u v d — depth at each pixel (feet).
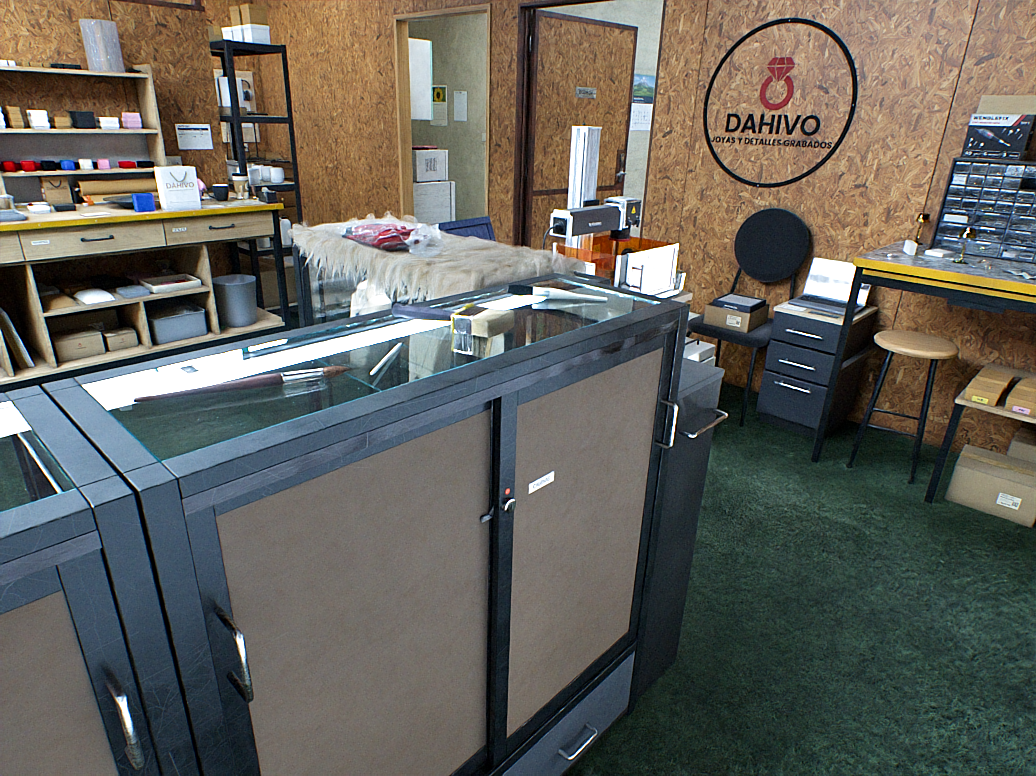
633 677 5.334
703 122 11.590
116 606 2.066
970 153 8.770
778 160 10.884
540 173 15.358
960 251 9.066
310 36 19.130
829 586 7.168
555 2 13.070
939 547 7.894
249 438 2.316
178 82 12.965
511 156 14.944
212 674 2.366
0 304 11.931
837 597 6.972
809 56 10.155
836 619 6.675
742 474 9.378
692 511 5.339
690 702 5.664
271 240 15.683
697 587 7.088
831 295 10.500
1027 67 8.433
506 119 14.759
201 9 12.881
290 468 2.358
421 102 17.903
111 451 2.201
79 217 10.541
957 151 9.172
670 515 5.041
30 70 10.713
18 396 2.586
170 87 12.890
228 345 3.207
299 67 19.943
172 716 2.296
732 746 5.298
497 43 14.369
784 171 10.863
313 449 2.401
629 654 5.133
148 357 11.907
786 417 10.567
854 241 10.399
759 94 10.819
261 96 21.827
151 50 12.482
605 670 4.888
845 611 6.778
